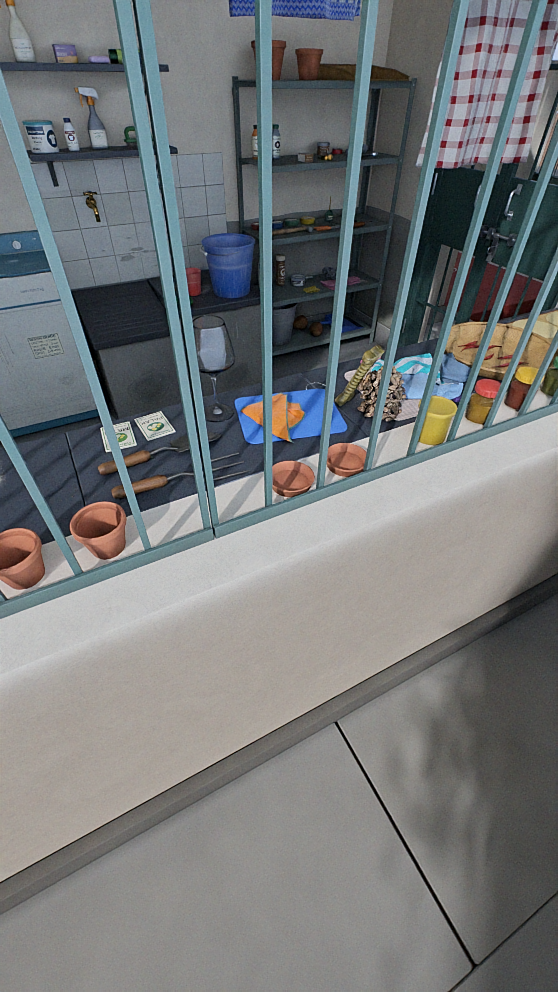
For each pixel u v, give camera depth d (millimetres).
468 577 1327
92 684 746
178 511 856
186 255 2721
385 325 3288
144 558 747
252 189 2660
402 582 1105
